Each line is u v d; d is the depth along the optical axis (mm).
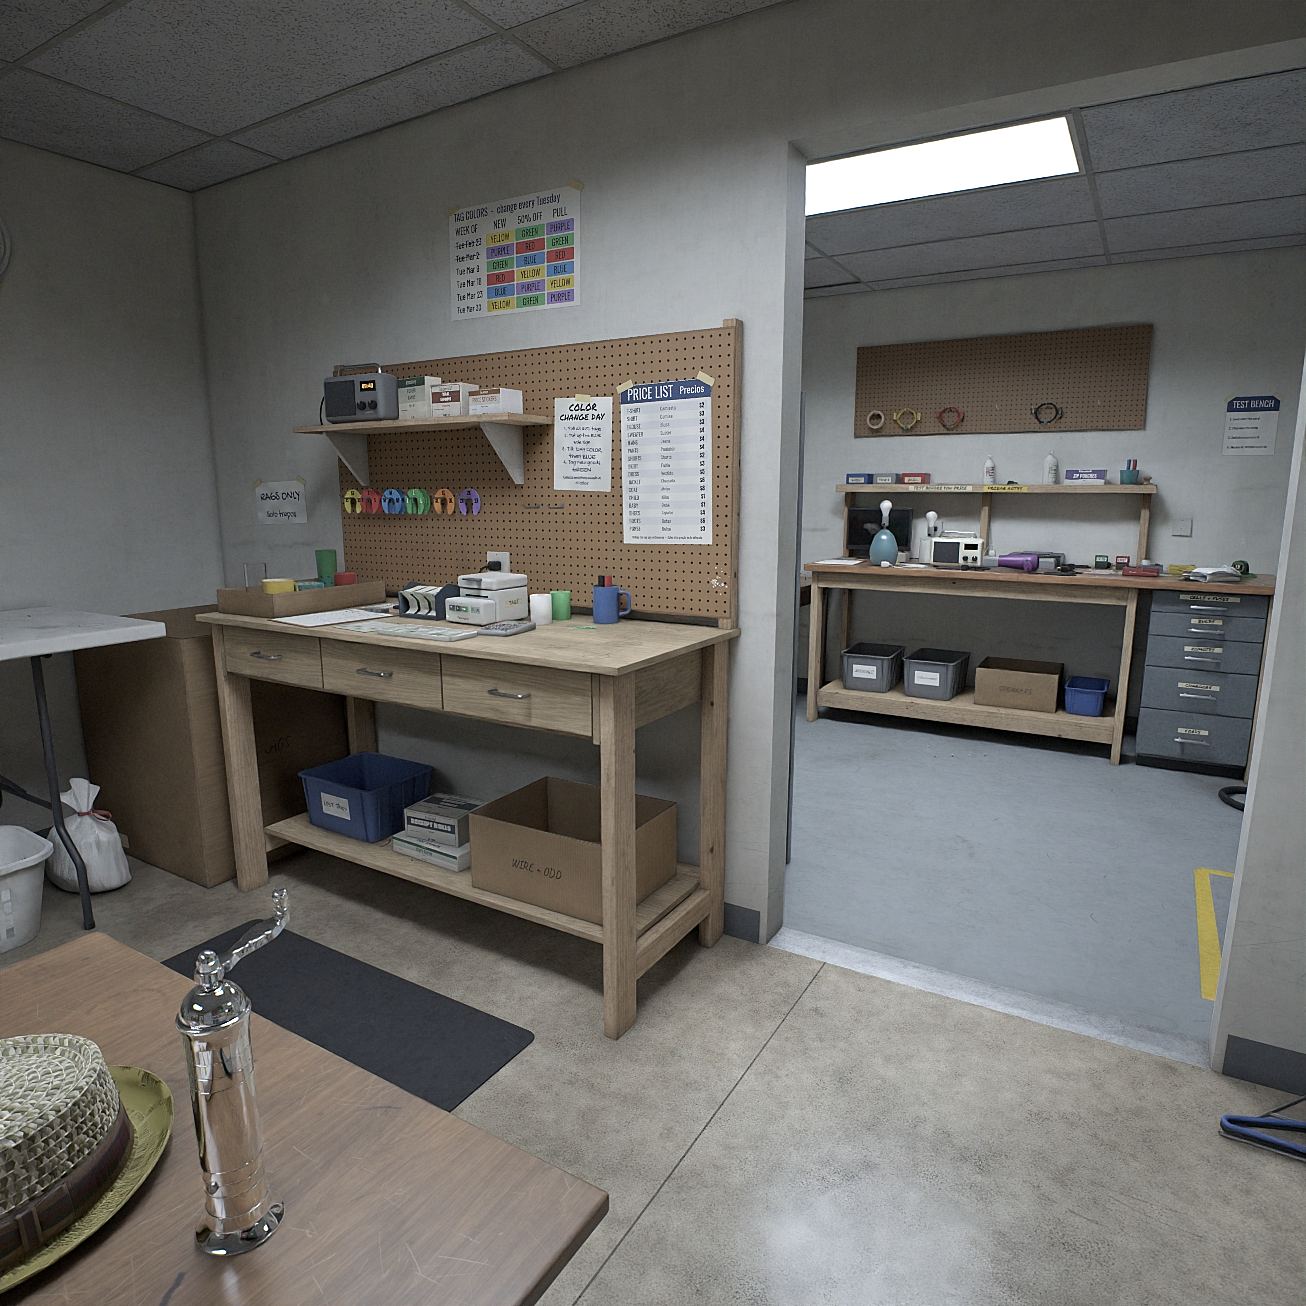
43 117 2531
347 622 2399
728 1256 1424
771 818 2369
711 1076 1878
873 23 1885
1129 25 1643
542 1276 568
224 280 3196
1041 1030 2031
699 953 2388
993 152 2864
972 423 4678
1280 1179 1564
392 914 2606
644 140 2220
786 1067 1907
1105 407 4333
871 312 4886
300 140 2751
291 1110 720
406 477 2793
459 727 2928
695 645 2085
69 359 2914
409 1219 611
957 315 4651
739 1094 1821
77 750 3067
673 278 2243
